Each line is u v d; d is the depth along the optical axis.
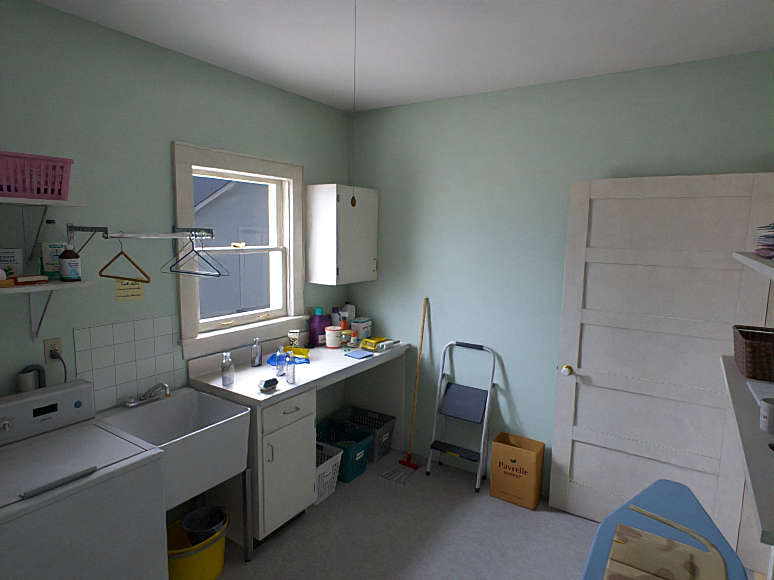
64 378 2.219
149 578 1.853
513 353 3.248
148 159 2.465
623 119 2.742
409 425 3.787
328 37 2.315
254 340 3.161
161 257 2.573
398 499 3.146
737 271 2.427
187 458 2.137
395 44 2.386
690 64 2.541
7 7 1.920
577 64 2.620
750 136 2.432
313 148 3.505
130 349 2.467
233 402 2.562
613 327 2.778
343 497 3.157
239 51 2.523
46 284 1.897
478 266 3.327
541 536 2.792
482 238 3.290
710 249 2.481
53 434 1.973
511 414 3.300
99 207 2.283
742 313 2.424
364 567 2.508
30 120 2.019
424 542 2.718
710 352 2.526
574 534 2.817
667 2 1.901
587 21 2.085
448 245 3.440
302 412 2.741
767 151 2.400
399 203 3.634
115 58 2.285
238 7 2.016
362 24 2.160
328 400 3.920
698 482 2.616
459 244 3.391
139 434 2.444
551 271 3.052
